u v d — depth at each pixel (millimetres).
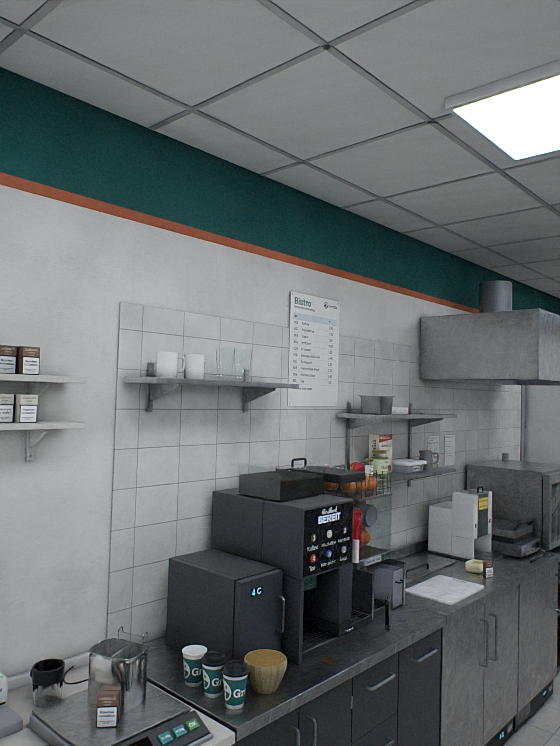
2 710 1744
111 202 2230
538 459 5122
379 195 3058
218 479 2598
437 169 2691
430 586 3074
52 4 1608
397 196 3068
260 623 2112
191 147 2512
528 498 4005
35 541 2007
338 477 2529
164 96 2092
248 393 2698
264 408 2813
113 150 2238
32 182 2009
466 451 4369
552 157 2546
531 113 2058
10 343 1951
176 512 2430
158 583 2362
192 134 2398
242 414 2707
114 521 2220
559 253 4141
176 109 2190
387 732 2366
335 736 2118
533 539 3869
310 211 3086
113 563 2215
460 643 2833
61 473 2077
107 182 2218
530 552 3754
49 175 2053
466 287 4407
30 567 1994
